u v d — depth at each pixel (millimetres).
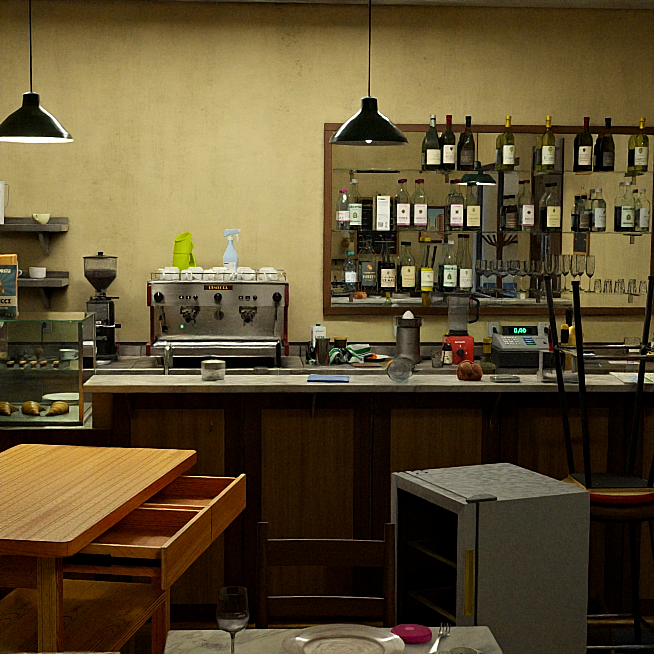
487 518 3569
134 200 6705
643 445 4634
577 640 3738
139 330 6768
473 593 3567
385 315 6843
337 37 6695
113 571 3085
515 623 3640
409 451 4581
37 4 6585
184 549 3201
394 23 6707
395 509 3951
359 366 6311
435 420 4577
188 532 3237
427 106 6757
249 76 6685
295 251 6782
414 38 6721
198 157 6706
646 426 4627
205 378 4415
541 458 4614
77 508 3259
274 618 4611
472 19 6731
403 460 4582
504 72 6766
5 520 3123
